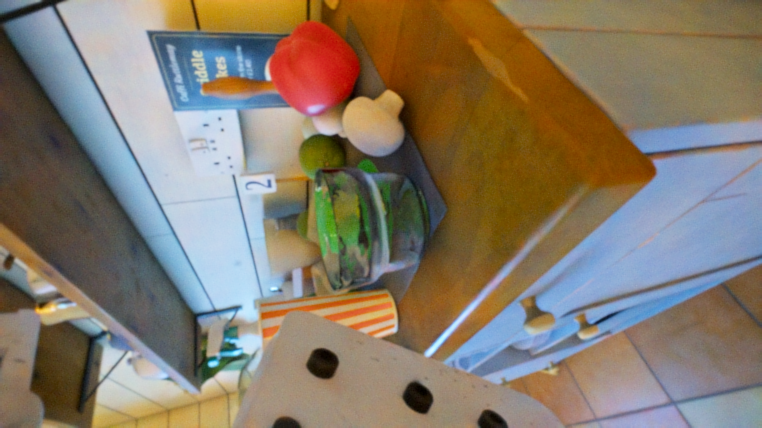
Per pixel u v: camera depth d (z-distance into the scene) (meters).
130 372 1.337
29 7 0.341
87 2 0.418
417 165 0.256
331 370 0.065
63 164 0.496
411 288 0.304
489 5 0.209
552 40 0.193
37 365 0.796
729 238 0.433
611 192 0.133
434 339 0.272
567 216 0.141
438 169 0.228
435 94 0.219
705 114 0.169
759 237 0.490
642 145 0.164
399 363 0.083
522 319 0.418
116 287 0.605
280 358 0.065
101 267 0.563
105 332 0.803
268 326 0.304
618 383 1.136
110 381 1.351
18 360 0.058
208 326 1.220
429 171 0.241
